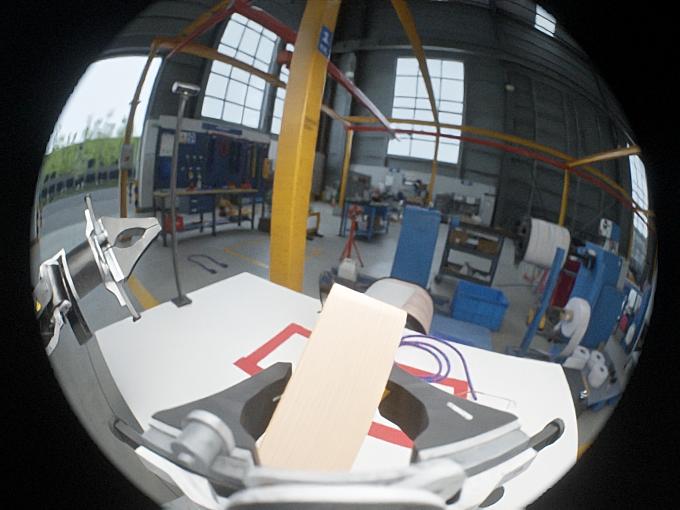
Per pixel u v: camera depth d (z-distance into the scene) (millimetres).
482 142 7374
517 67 7720
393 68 10864
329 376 93
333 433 79
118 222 194
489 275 2772
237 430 58
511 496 127
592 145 6591
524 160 9156
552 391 403
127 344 416
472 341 1582
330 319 106
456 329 1746
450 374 537
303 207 1211
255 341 589
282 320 709
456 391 475
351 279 2633
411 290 1472
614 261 1145
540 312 1224
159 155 2862
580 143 7119
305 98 982
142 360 394
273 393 99
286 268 1230
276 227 1203
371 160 12956
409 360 591
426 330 1216
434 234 2138
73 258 121
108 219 182
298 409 84
